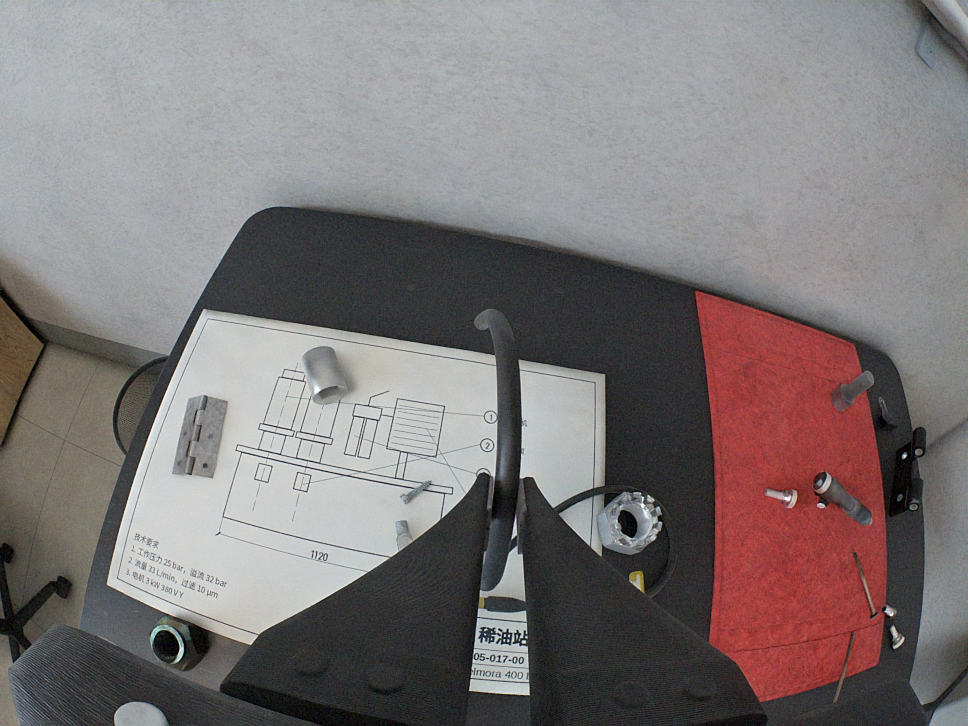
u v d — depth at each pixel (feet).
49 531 2.931
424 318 1.487
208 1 0.983
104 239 2.150
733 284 1.705
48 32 0.896
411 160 1.524
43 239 2.209
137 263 2.323
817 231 1.338
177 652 0.898
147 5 0.948
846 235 1.295
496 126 1.349
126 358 3.722
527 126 1.328
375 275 1.560
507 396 0.422
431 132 1.409
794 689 0.907
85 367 3.818
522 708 0.935
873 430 1.413
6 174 1.637
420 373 1.385
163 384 1.284
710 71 0.998
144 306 2.768
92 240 2.170
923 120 0.721
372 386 1.350
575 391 1.400
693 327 1.579
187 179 1.708
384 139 1.458
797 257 1.476
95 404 3.639
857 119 0.897
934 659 1.309
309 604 1.028
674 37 0.945
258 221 1.659
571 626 0.191
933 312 1.380
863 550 1.146
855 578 1.092
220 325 1.409
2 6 0.565
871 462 1.334
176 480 1.140
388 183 1.631
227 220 1.920
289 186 1.702
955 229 0.963
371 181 1.633
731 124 1.123
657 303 1.617
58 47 0.992
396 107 1.339
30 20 0.780
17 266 2.576
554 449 1.300
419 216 1.755
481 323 0.624
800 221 1.332
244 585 1.026
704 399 1.427
